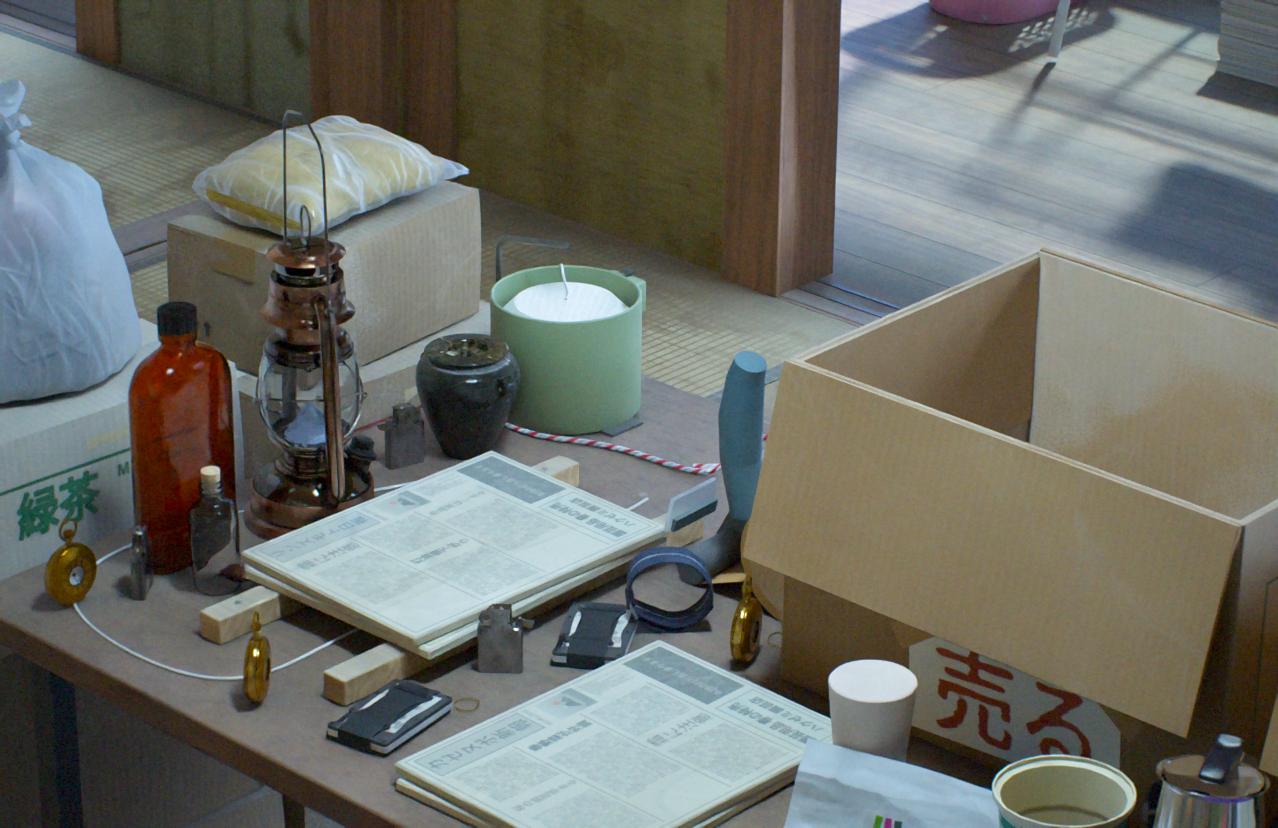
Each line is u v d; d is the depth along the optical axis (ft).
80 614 9.423
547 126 17.042
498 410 10.222
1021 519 8.385
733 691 8.989
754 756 8.699
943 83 18.969
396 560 9.454
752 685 9.018
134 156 17.855
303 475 9.833
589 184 16.963
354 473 9.894
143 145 17.997
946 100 18.729
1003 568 8.421
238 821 10.636
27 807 9.984
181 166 17.732
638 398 10.600
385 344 10.763
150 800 10.357
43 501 9.811
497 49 17.121
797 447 8.796
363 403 9.849
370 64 17.457
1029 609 8.377
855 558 8.694
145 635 9.339
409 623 9.135
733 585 9.640
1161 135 18.304
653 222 16.749
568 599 9.539
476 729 8.800
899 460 8.603
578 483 10.172
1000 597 8.428
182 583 9.608
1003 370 9.491
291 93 18.235
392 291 10.717
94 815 10.204
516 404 10.482
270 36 18.219
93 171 17.662
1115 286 9.337
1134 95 18.850
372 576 9.368
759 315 16.116
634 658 9.138
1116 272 9.355
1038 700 8.596
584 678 9.040
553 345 10.360
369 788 8.654
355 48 17.498
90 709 10.078
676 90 16.404
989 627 8.451
